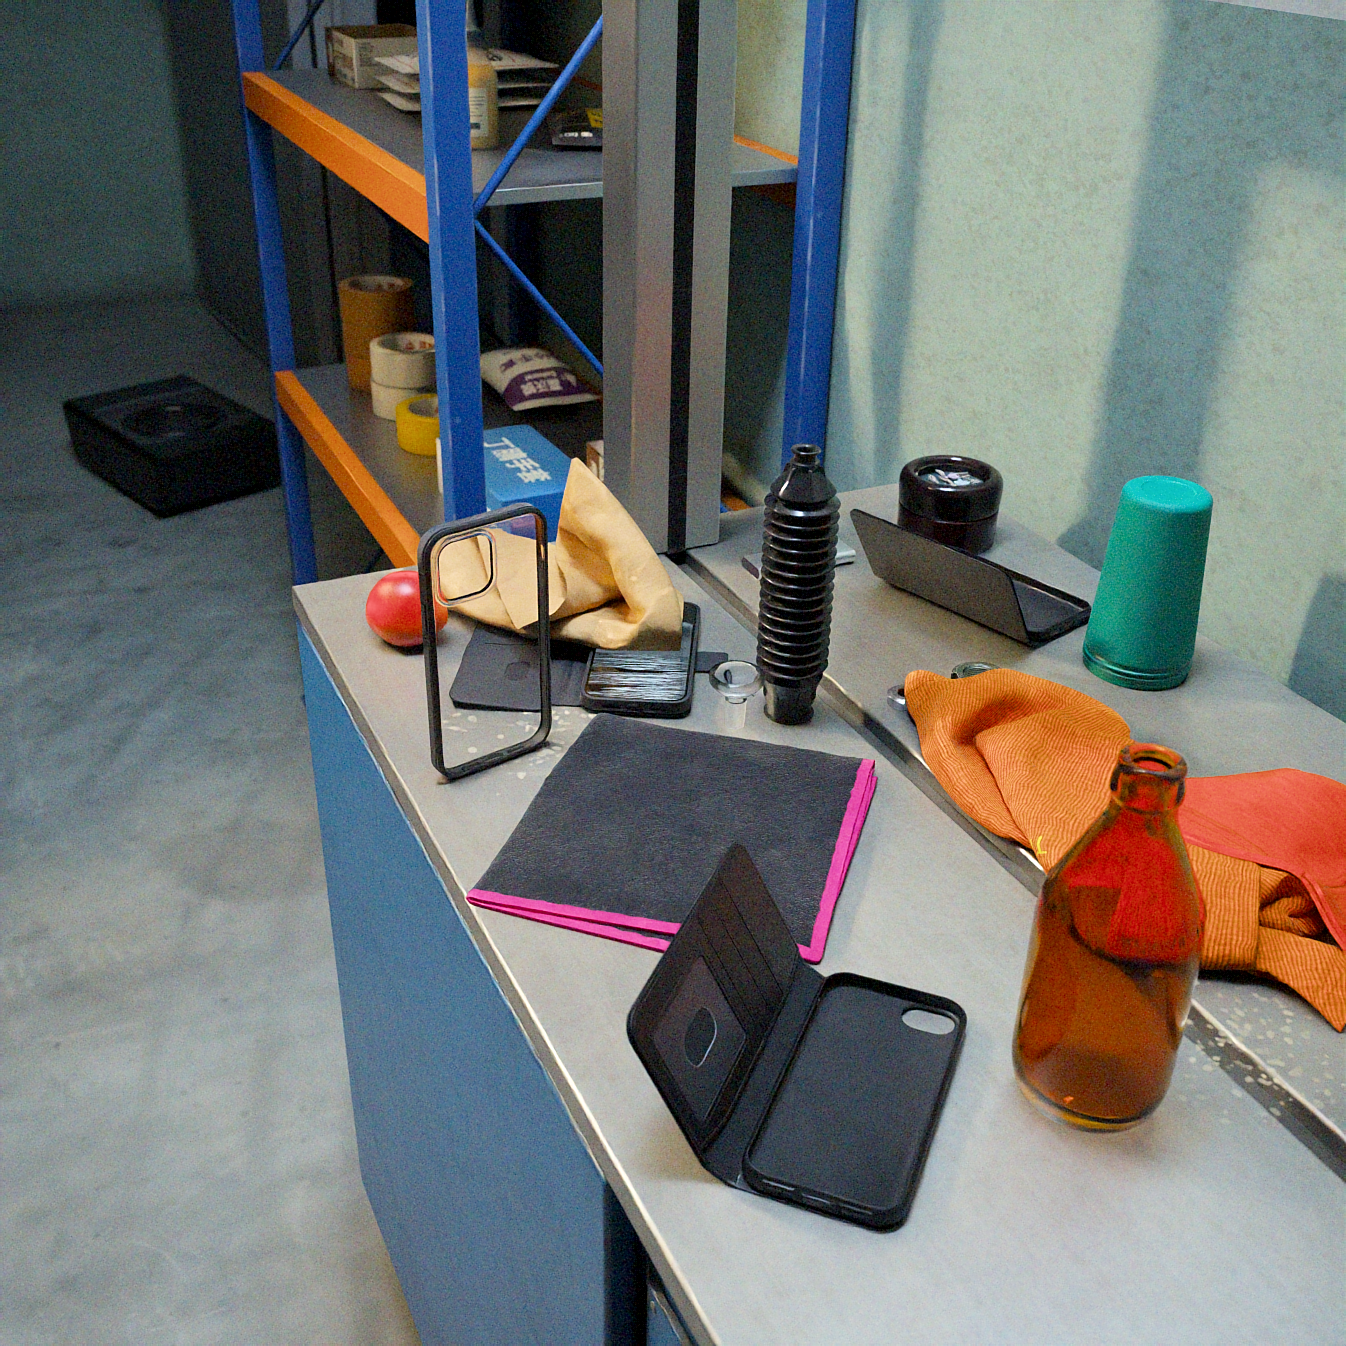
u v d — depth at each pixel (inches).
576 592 41.60
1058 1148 26.62
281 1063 70.76
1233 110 40.96
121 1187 64.09
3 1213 62.72
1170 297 44.51
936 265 54.86
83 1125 67.10
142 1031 72.42
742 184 58.84
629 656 41.11
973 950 31.33
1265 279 41.11
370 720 38.89
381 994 44.96
